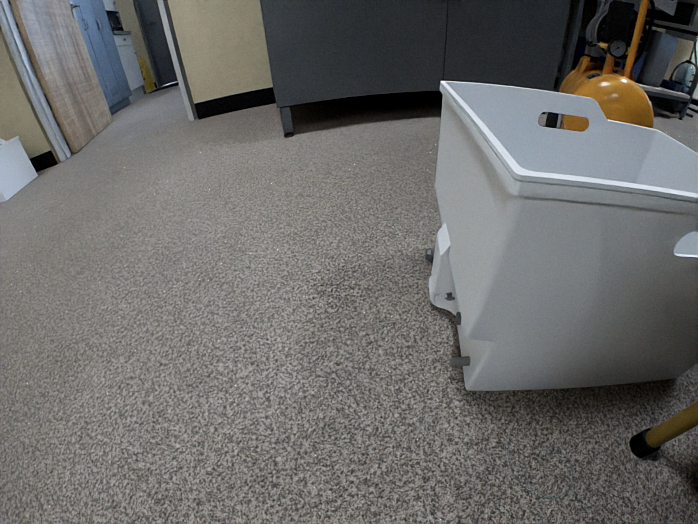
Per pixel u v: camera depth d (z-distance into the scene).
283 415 0.344
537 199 0.165
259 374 0.389
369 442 0.316
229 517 0.253
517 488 0.257
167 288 0.525
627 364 0.284
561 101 0.370
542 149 0.425
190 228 0.678
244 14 1.308
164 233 0.672
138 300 0.503
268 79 1.571
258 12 1.322
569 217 0.169
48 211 0.878
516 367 0.301
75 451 0.287
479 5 0.948
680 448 0.237
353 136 1.080
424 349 0.405
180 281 0.538
